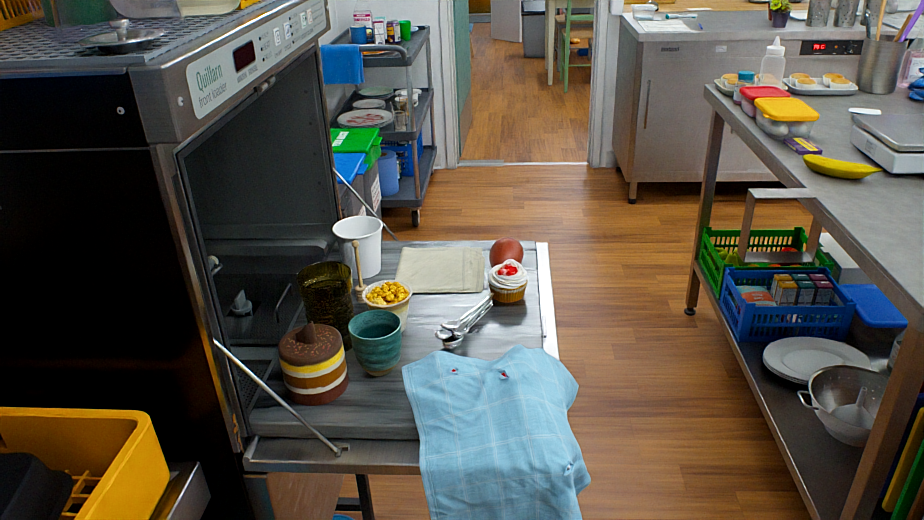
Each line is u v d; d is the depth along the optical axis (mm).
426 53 3686
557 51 6186
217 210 1294
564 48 5751
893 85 2086
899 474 1394
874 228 1282
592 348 2457
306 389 866
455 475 817
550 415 847
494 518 853
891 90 2093
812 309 1976
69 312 732
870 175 1514
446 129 3972
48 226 680
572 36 5381
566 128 4719
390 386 911
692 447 2004
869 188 1450
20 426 751
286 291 1244
